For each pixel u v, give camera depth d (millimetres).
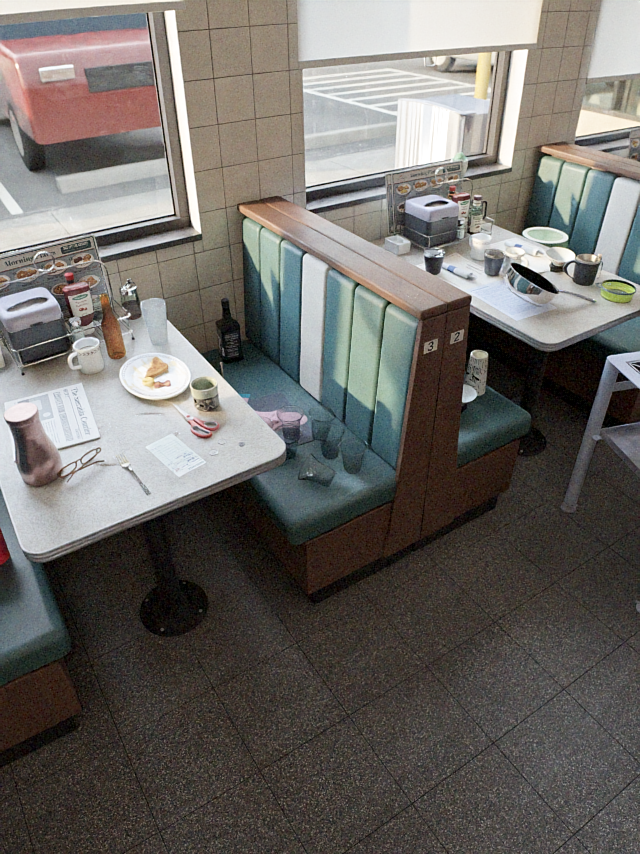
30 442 1527
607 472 2732
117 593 2246
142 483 1592
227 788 1707
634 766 1730
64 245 2135
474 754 1773
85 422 1799
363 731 1835
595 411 2246
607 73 3184
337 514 1955
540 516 2527
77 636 2102
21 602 1657
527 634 2090
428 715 1871
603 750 1770
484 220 3280
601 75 3168
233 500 2624
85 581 2289
